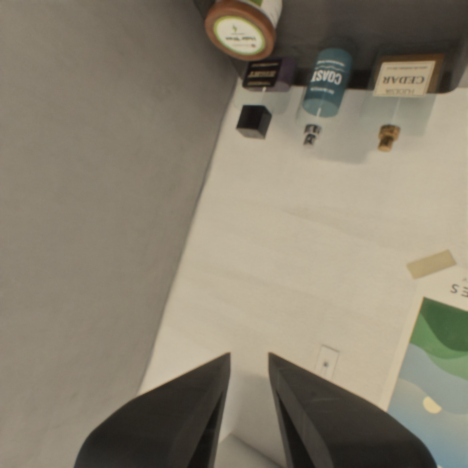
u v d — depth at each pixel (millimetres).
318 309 392
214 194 485
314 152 426
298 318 401
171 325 483
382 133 303
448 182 352
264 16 275
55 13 244
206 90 425
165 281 457
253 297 432
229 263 456
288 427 103
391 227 370
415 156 371
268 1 279
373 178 388
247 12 269
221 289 455
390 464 58
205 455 96
